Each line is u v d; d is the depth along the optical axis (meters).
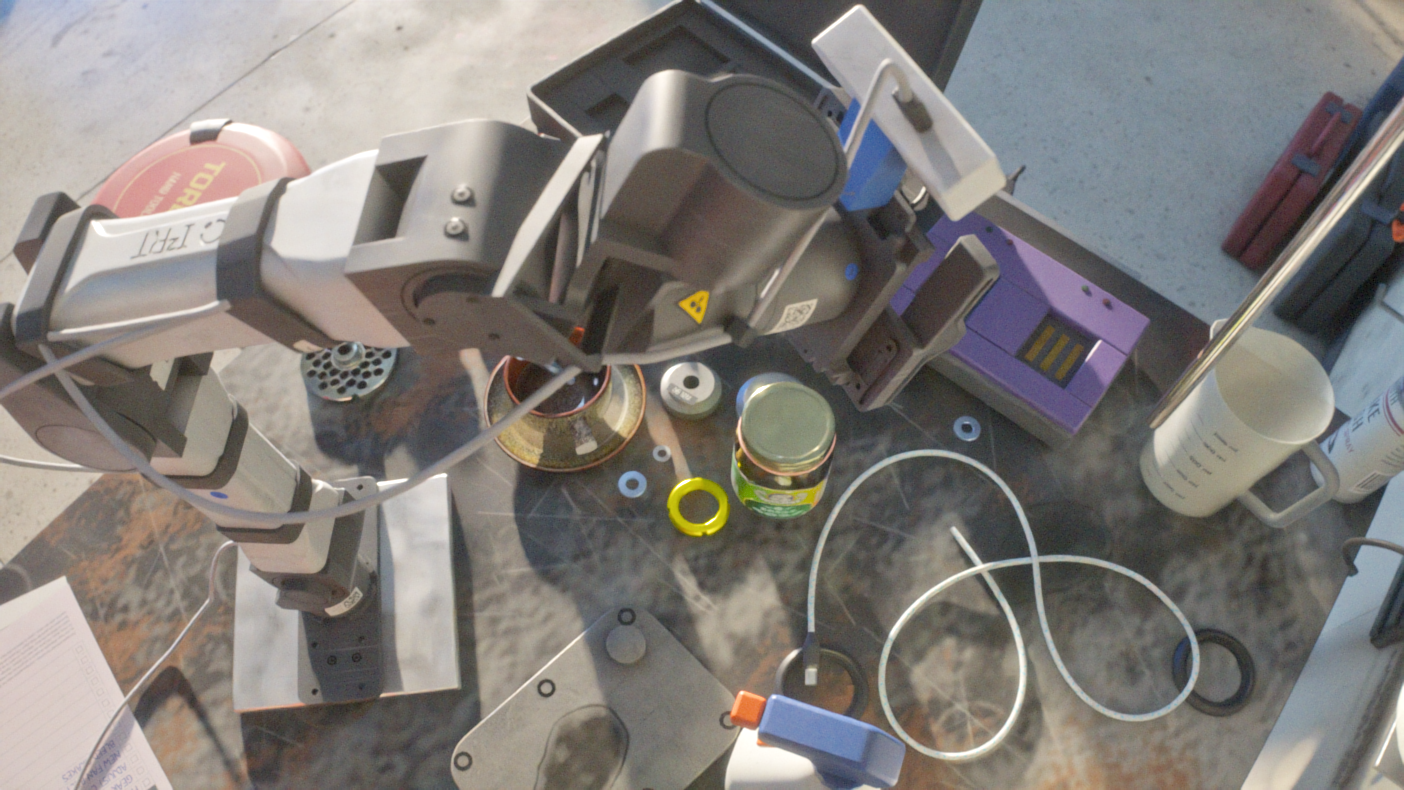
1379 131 0.369
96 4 2.579
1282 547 0.819
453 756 0.735
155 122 2.316
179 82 2.388
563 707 0.755
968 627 0.792
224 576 0.817
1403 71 1.972
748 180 0.296
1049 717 0.753
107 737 0.742
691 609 0.803
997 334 0.875
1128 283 0.965
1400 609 0.836
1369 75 2.388
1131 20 2.471
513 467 0.869
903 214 0.384
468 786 0.723
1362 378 1.553
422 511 0.834
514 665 0.780
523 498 0.854
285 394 0.908
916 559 0.822
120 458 0.455
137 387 0.447
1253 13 2.503
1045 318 0.896
